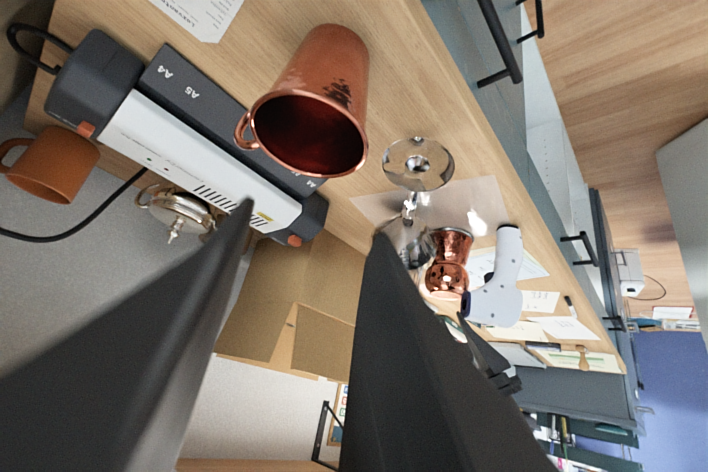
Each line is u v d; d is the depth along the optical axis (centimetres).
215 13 29.2
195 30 31.1
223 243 6.9
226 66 34.1
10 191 52.9
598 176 155.2
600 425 127.1
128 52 33.8
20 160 47.4
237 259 8.0
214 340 8.2
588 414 126.4
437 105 33.1
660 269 217.9
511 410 5.8
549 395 136.6
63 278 55.9
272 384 82.4
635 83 113.7
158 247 67.6
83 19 32.7
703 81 109.0
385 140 39.1
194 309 5.3
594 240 147.3
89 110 33.0
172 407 5.0
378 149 40.7
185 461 63.1
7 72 42.9
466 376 6.1
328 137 31.6
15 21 35.4
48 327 53.7
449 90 31.3
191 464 62.1
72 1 31.2
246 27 29.8
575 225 125.0
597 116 127.6
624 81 113.8
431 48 28.1
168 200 50.6
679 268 212.3
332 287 62.8
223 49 32.4
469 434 5.1
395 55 29.3
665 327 306.3
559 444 142.5
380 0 25.5
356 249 69.7
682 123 123.4
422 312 7.3
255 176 43.8
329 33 26.9
